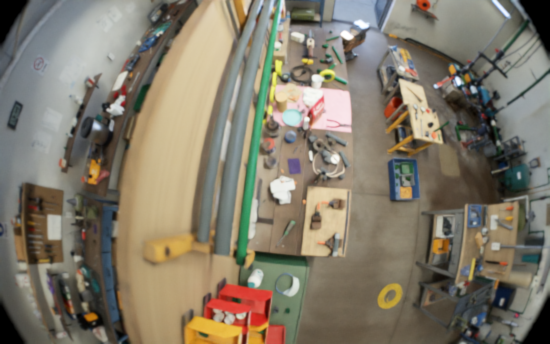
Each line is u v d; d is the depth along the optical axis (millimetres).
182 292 433
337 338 1663
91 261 1226
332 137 1248
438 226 1591
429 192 1926
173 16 1948
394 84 2058
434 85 2229
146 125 299
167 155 377
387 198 1982
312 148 1275
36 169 769
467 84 1801
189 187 489
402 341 1487
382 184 2021
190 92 429
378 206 1976
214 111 596
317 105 1089
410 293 1678
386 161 2070
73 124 1191
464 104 2022
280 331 992
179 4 2053
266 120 1331
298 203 1210
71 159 1303
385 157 2081
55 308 568
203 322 438
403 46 2443
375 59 2398
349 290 1806
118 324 1627
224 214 404
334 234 1131
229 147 436
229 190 416
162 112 336
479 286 1398
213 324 440
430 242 1790
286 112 1333
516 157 1274
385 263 1825
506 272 485
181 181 446
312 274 1895
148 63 1742
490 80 1705
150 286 302
